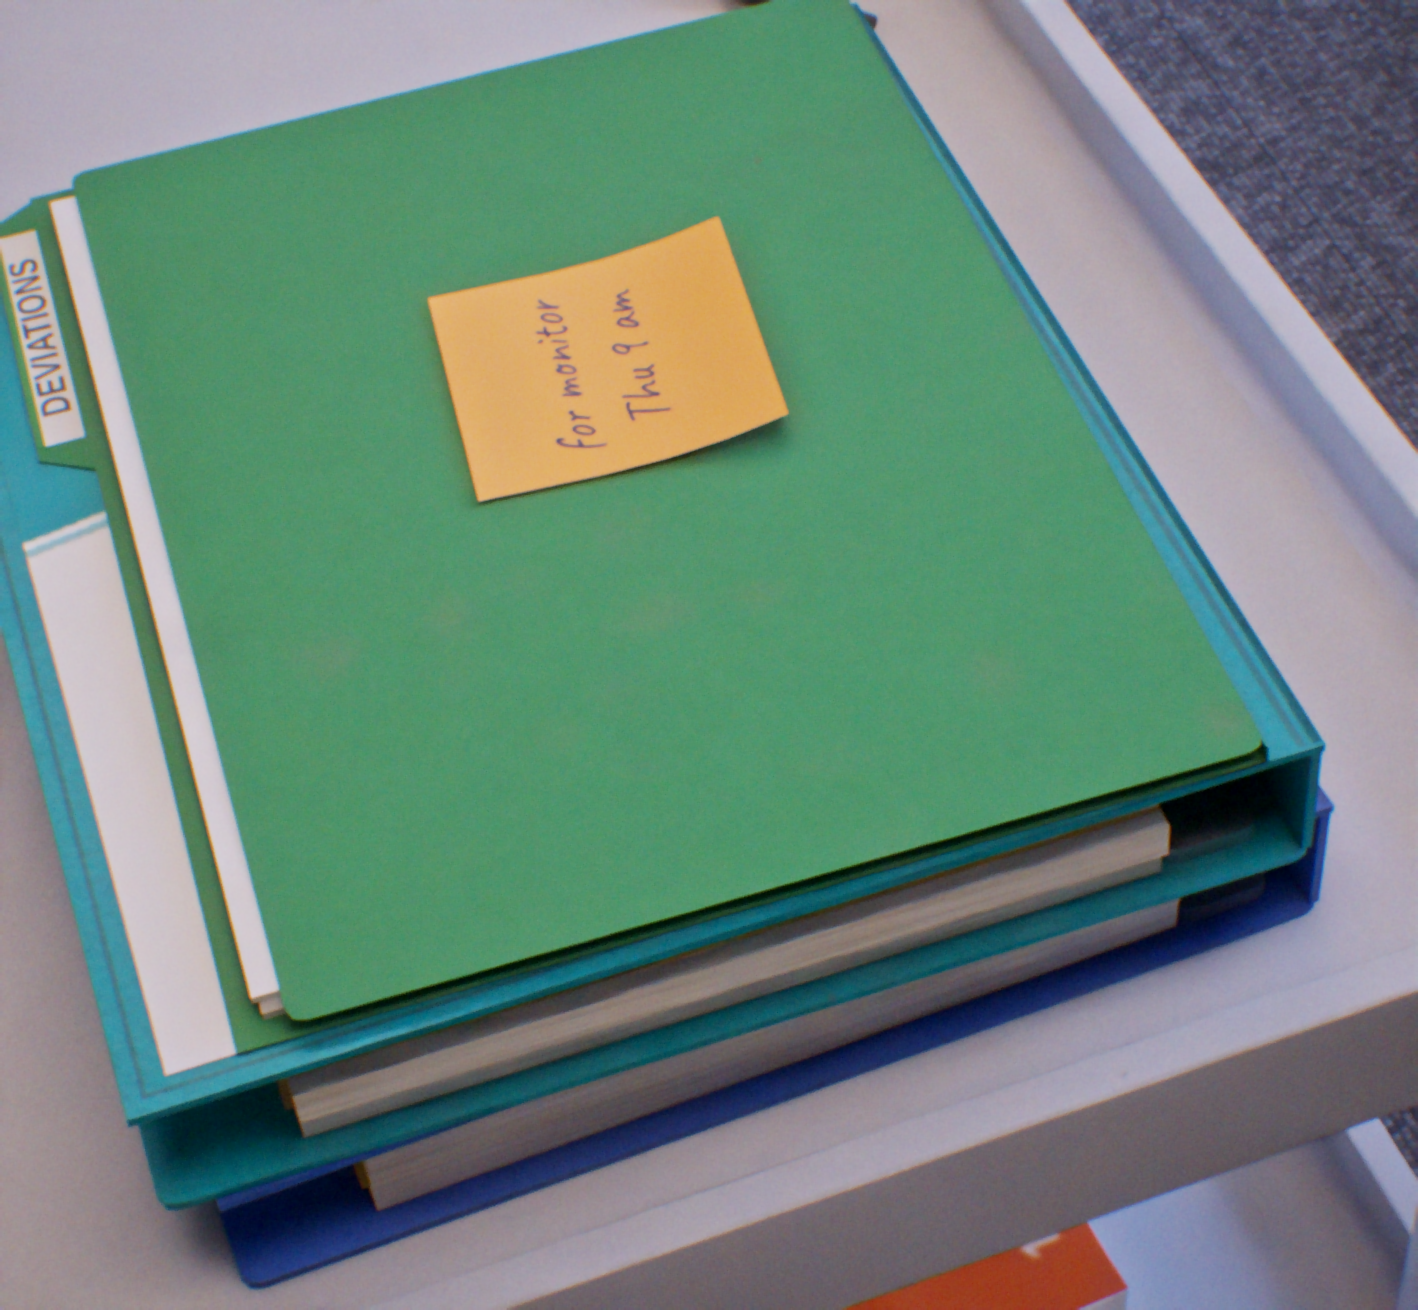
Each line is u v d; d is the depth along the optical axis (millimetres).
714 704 709
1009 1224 726
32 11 1044
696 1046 700
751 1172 723
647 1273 685
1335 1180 1023
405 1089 682
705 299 791
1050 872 701
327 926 676
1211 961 755
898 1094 735
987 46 999
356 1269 712
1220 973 753
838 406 769
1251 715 701
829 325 789
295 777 705
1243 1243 1011
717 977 689
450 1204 719
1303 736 696
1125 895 717
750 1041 726
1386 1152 1002
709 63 864
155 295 819
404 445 773
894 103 845
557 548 745
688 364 778
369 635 732
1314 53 2294
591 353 788
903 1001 739
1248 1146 739
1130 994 750
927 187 821
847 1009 731
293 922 678
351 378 791
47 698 735
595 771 699
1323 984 718
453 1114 690
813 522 744
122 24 1036
